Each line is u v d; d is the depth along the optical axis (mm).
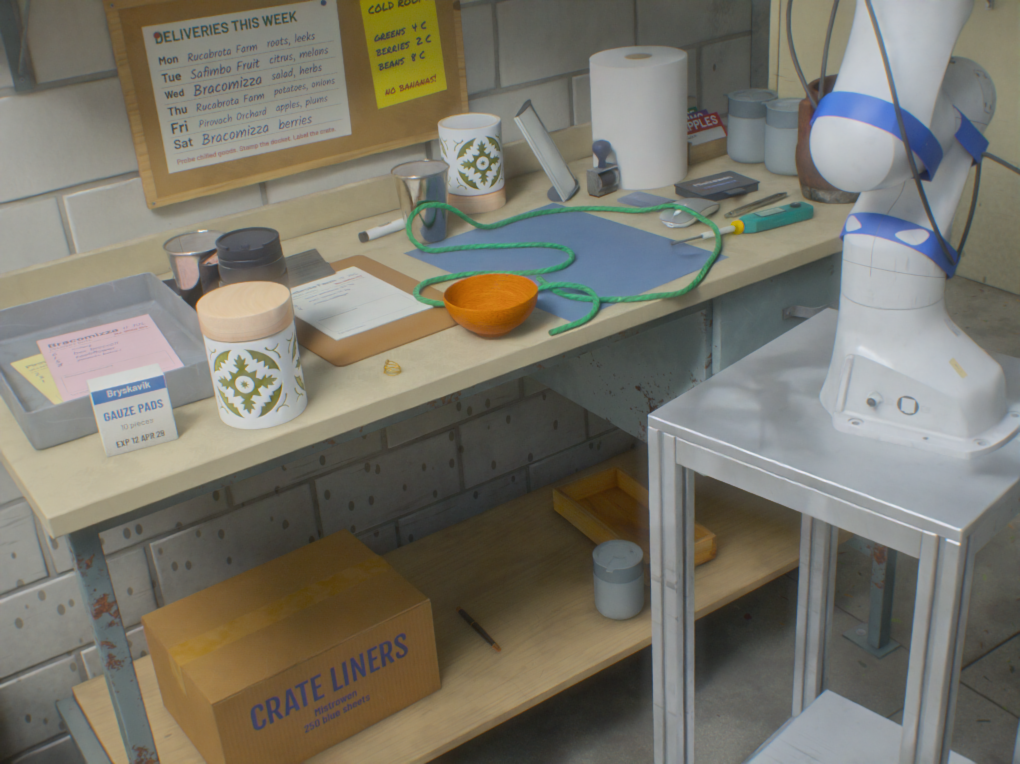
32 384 1508
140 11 1682
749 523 2287
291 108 1856
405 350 1528
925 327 1329
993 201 3659
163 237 1810
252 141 1839
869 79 1196
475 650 2015
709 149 2138
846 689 2219
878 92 1188
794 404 1438
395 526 2289
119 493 1270
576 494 2373
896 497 1248
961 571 1219
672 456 1437
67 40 1659
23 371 1539
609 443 2529
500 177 1975
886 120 1179
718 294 1675
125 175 1771
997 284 3741
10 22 1602
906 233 1288
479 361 1485
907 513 1227
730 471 1382
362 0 1859
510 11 2035
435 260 1799
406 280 1730
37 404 1457
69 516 1247
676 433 1418
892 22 1187
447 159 1951
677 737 1638
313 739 1809
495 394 2308
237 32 1768
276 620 1832
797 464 1318
